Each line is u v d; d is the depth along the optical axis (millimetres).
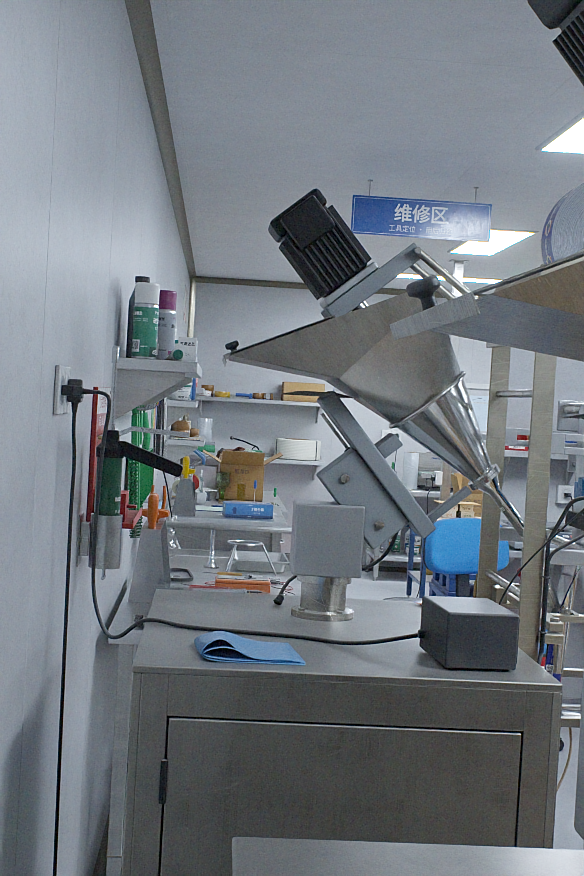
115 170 3250
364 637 2174
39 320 2038
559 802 4935
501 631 1945
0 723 1871
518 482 6432
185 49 3862
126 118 3499
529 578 2202
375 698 1879
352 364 2200
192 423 11345
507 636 1946
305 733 1873
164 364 3508
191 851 1869
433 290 1024
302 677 1870
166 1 3401
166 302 3742
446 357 2273
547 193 6014
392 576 11153
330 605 2326
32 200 1895
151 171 4758
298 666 1907
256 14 3468
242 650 1939
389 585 10586
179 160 5712
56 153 2128
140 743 1861
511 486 6431
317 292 2304
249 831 1873
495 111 4429
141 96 4024
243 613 2344
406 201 5932
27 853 2266
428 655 2049
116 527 2842
